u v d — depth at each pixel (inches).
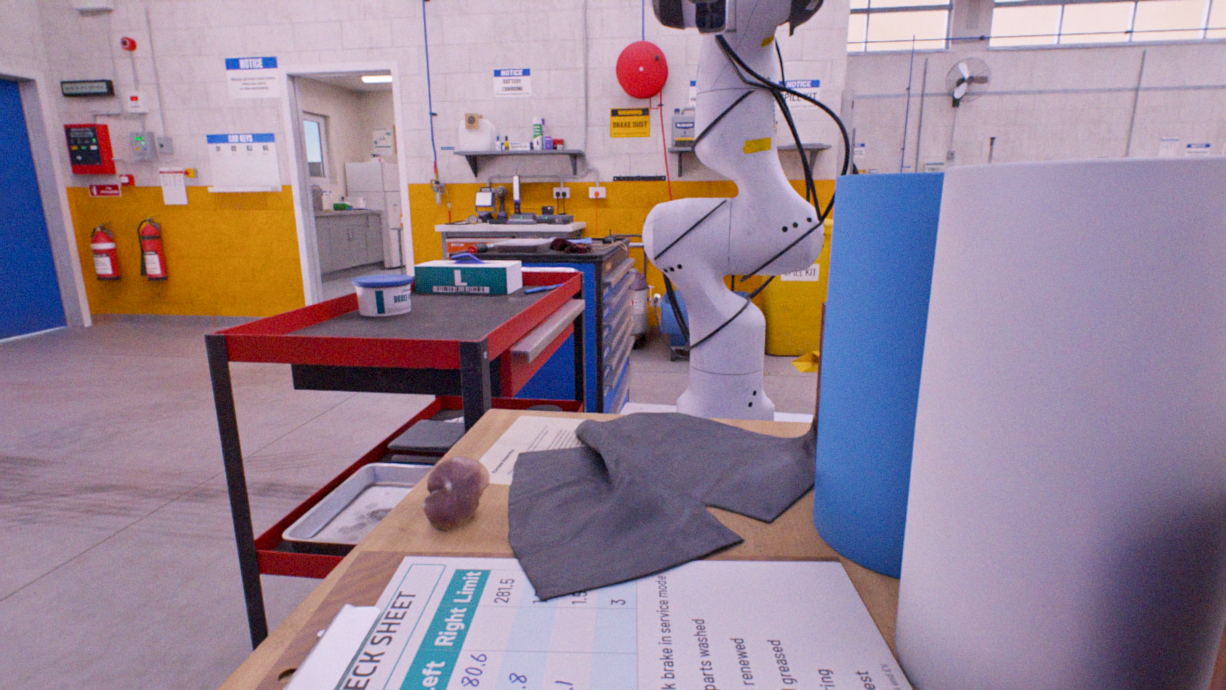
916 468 12.18
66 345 185.24
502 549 17.36
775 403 129.59
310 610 14.85
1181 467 8.88
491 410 28.62
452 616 14.31
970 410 10.48
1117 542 9.29
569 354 74.27
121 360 167.64
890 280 14.67
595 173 181.71
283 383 145.89
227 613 65.27
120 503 88.99
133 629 62.95
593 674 12.56
